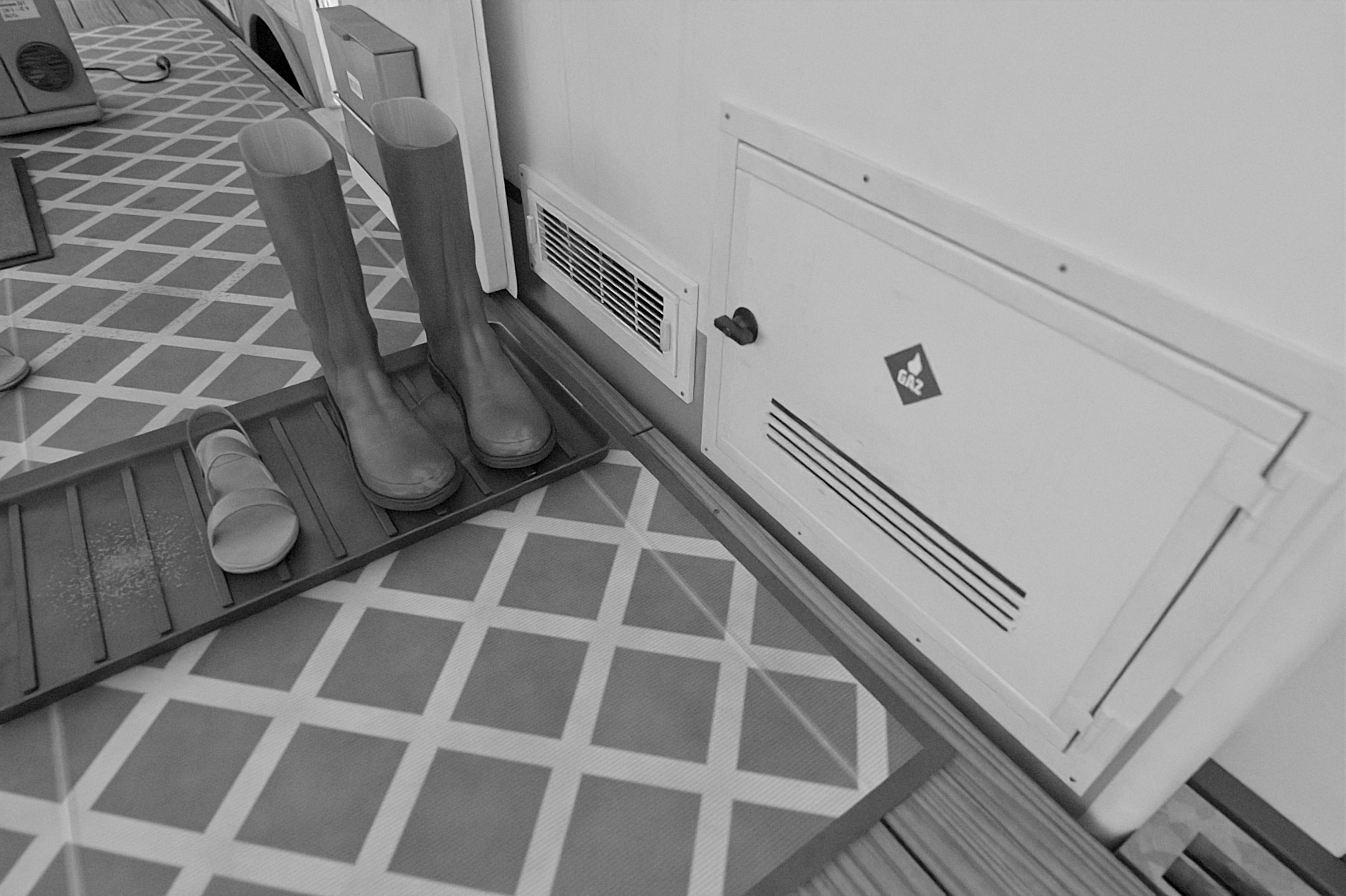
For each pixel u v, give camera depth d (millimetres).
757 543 901
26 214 1486
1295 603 469
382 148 863
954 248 578
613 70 875
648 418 1139
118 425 1032
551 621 807
